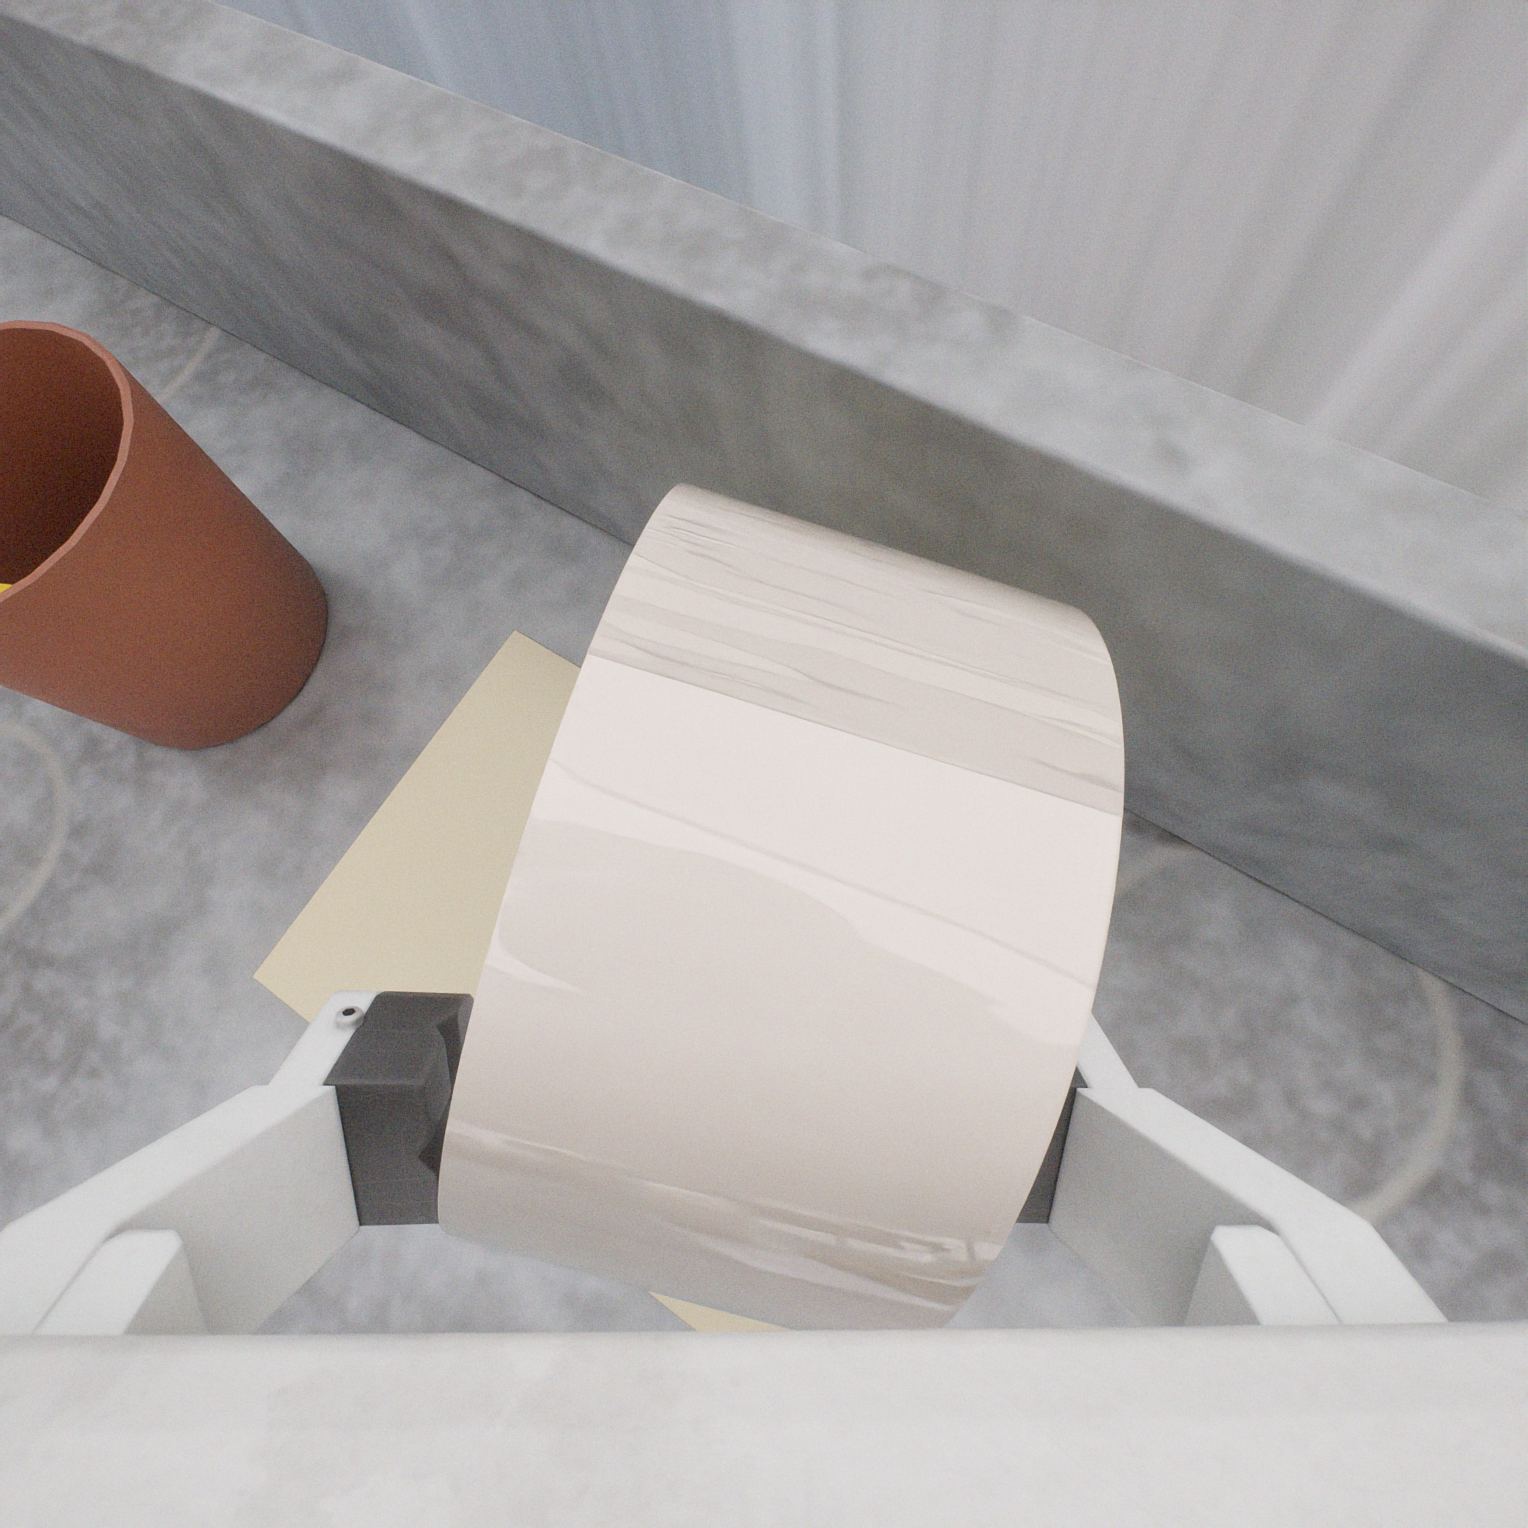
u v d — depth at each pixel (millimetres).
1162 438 116
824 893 71
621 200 139
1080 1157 86
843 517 161
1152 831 198
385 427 258
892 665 80
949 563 154
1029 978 71
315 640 232
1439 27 191
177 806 226
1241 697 139
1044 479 122
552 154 144
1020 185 279
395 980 205
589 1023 70
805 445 148
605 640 75
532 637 231
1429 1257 168
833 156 309
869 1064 71
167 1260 63
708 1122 72
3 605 159
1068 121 254
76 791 231
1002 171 279
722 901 70
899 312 127
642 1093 71
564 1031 70
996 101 261
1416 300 242
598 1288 181
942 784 75
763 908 70
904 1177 73
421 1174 87
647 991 70
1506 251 220
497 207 142
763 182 337
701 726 73
